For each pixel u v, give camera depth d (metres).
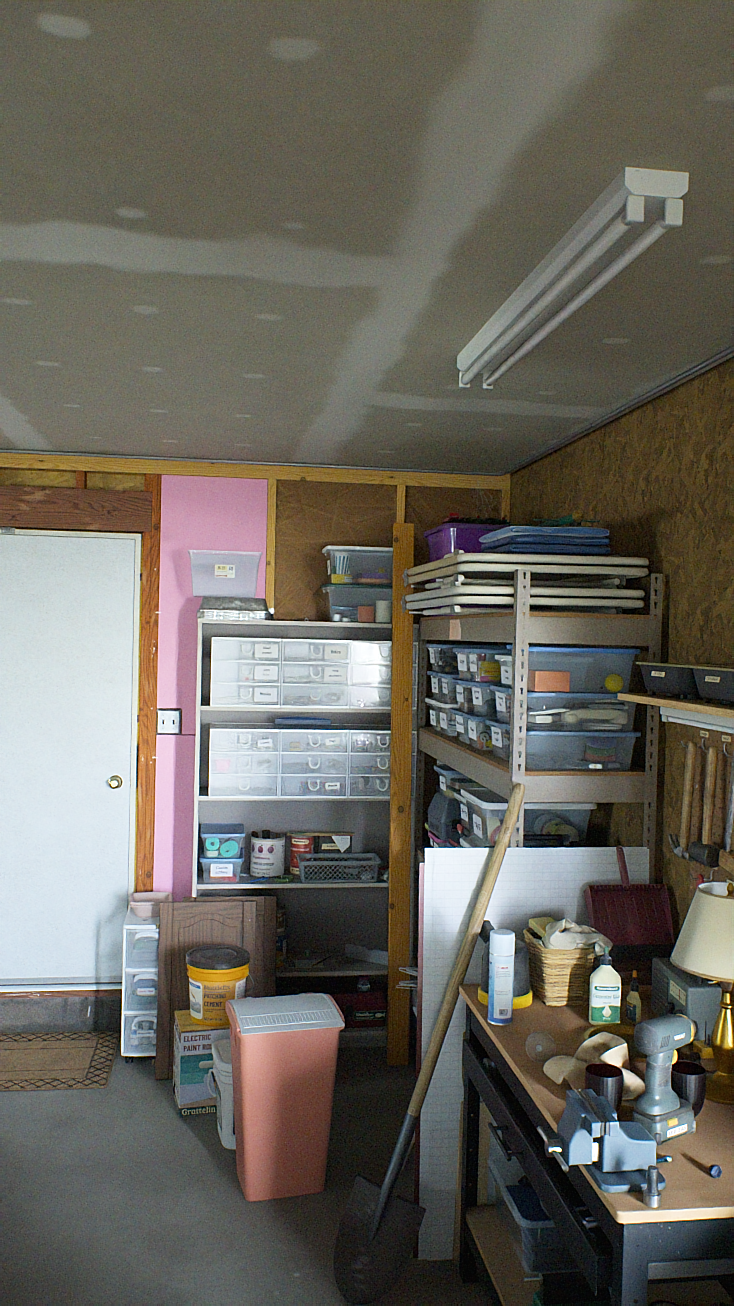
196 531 4.848
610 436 3.781
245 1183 3.417
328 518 4.946
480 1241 2.875
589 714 3.274
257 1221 3.304
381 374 3.188
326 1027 3.406
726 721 2.452
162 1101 4.128
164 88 1.537
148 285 2.418
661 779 3.292
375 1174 3.609
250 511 4.881
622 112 1.574
